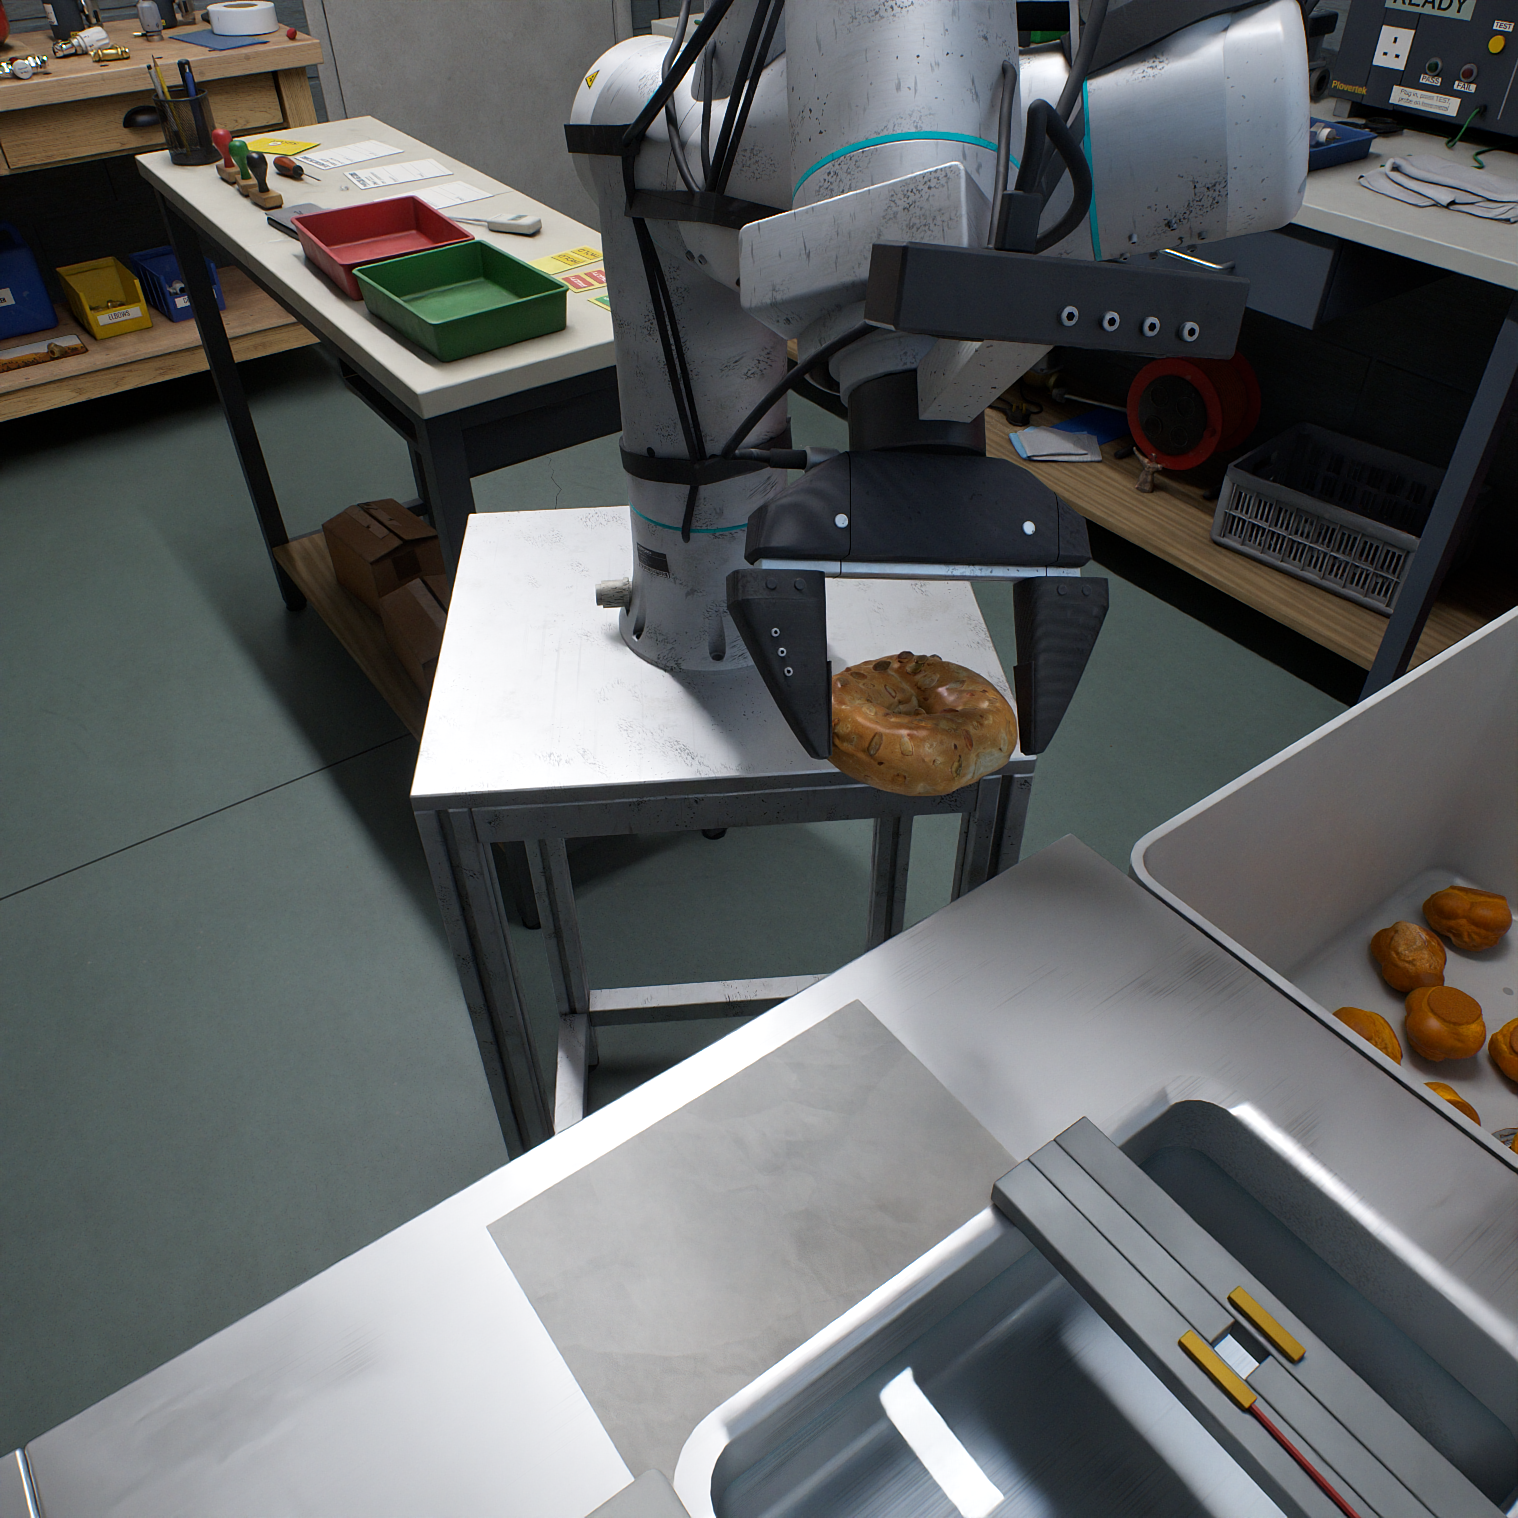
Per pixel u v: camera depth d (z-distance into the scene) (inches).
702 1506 15.33
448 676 38.28
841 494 19.09
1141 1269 17.06
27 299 122.89
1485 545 94.79
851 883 77.80
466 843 35.39
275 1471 20.36
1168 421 101.20
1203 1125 20.09
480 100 148.54
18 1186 62.34
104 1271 58.84
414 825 82.42
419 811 34.51
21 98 102.52
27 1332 56.61
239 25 114.34
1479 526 91.11
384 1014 70.42
